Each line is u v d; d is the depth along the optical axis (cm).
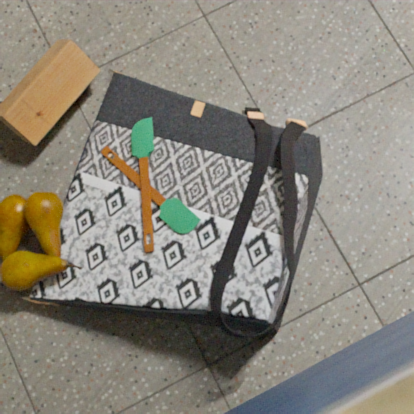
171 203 116.7
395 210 127.3
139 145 123.1
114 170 124.6
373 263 124.9
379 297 123.3
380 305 122.9
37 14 141.4
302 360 121.1
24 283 117.7
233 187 113.9
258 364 121.3
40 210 119.4
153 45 138.3
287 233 104.4
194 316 111.2
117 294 115.4
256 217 109.5
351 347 102.3
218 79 135.7
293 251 104.7
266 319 103.9
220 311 104.5
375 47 136.0
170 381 121.3
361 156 130.3
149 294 113.0
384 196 128.1
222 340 122.7
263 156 113.0
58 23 140.7
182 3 140.5
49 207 119.9
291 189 106.2
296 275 125.0
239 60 136.6
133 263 116.3
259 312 104.4
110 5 141.2
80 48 138.9
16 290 119.3
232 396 120.1
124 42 138.8
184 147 120.4
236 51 137.2
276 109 133.6
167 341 123.1
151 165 121.8
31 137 126.2
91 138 129.2
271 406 71.7
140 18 140.1
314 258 125.7
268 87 134.9
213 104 134.4
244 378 120.8
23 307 125.9
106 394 121.2
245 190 112.3
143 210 118.1
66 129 134.5
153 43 138.5
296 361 121.1
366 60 135.4
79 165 128.0
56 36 139.9
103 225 121.3
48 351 123.6
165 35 138.9
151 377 121.6
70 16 140.9
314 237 126.7
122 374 122.0
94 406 120.8
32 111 125.2
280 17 138.6
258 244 107.4
